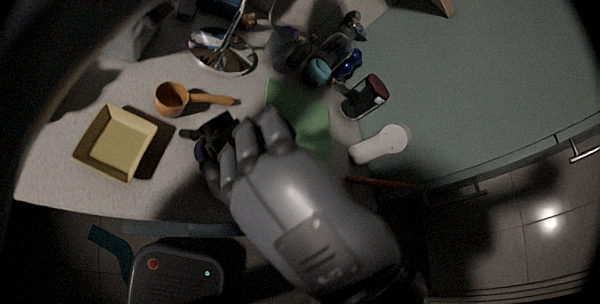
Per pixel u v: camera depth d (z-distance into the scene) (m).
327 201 0.090
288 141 0.101
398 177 0.418
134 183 0.183
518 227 0.363
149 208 0.185
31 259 0.321
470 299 0.420
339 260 0.082
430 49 0.365
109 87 0.190
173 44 0.275
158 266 0.584
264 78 0.379
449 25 0.316
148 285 0.528
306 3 0.470
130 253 0.683
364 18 0.519
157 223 0.289
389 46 0.471
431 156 0.356
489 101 0.254
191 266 0.661
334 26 0.553
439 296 0.527
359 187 0.436
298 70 0.464
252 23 0.386
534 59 0.163
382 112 0.480
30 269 0.298
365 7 0.479
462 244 0.527
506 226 0.402
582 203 0.173
